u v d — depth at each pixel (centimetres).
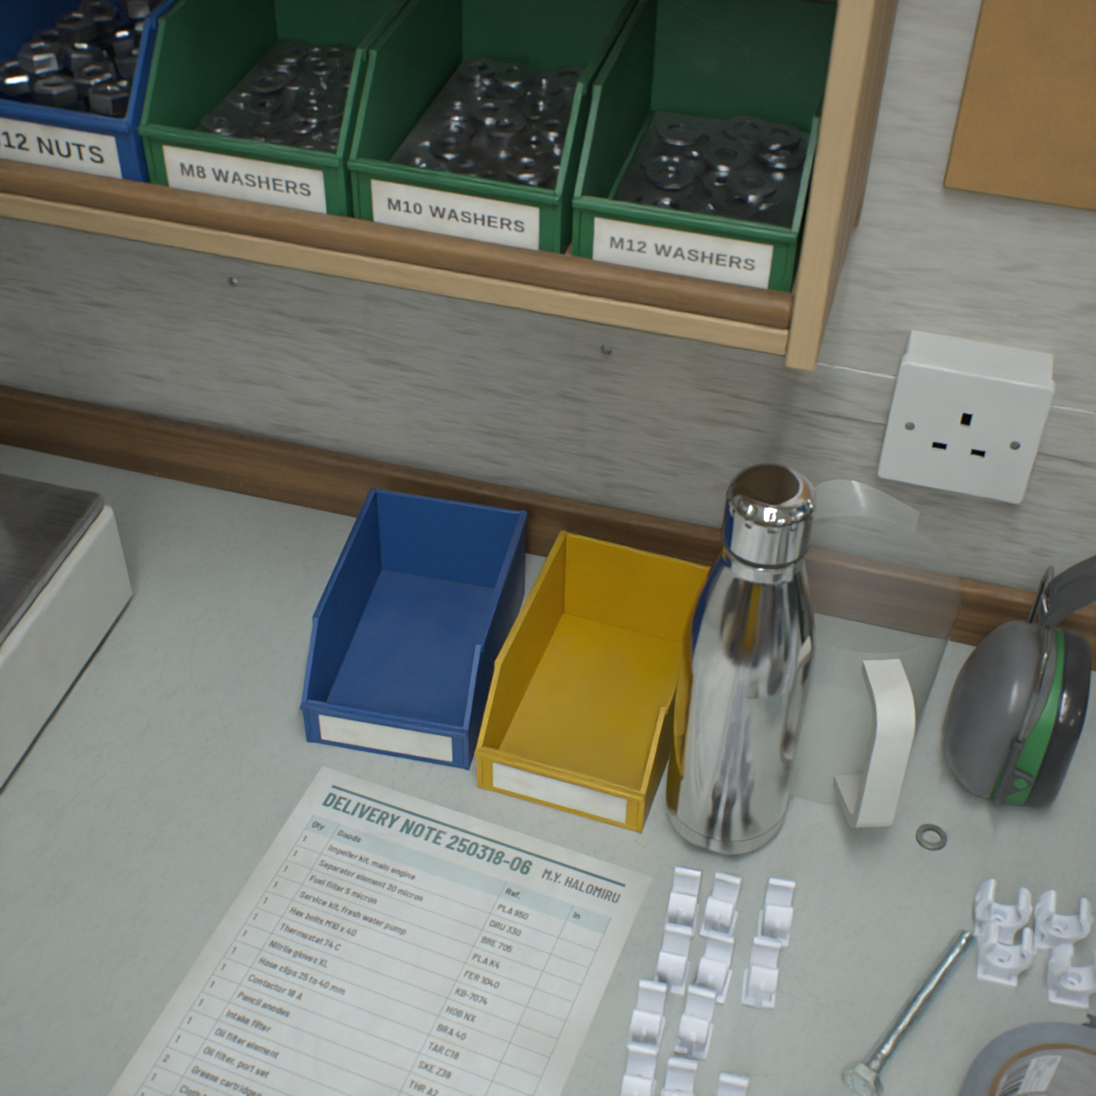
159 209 74.8
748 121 80.4
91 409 111.0
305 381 106.3
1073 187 81.2
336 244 73.3
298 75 83.0
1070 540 97.8
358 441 108.7
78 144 76.3
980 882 89.5
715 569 78.3
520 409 102.8
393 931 86.1
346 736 94.6
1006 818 92.8
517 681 95.8
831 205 65.1
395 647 101.2
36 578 91.0
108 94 76.2
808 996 83.9
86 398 113.1
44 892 87.5
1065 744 86.5
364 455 109.4
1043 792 89.4
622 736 96.2
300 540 109.0
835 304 91.1
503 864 89.5
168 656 100.7
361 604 102.6
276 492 111.0
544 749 95.3
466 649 101.2
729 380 96.3
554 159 76.4
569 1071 80.3
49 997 82.8
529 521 106.2
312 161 72.9
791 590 77.0
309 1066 80.1
